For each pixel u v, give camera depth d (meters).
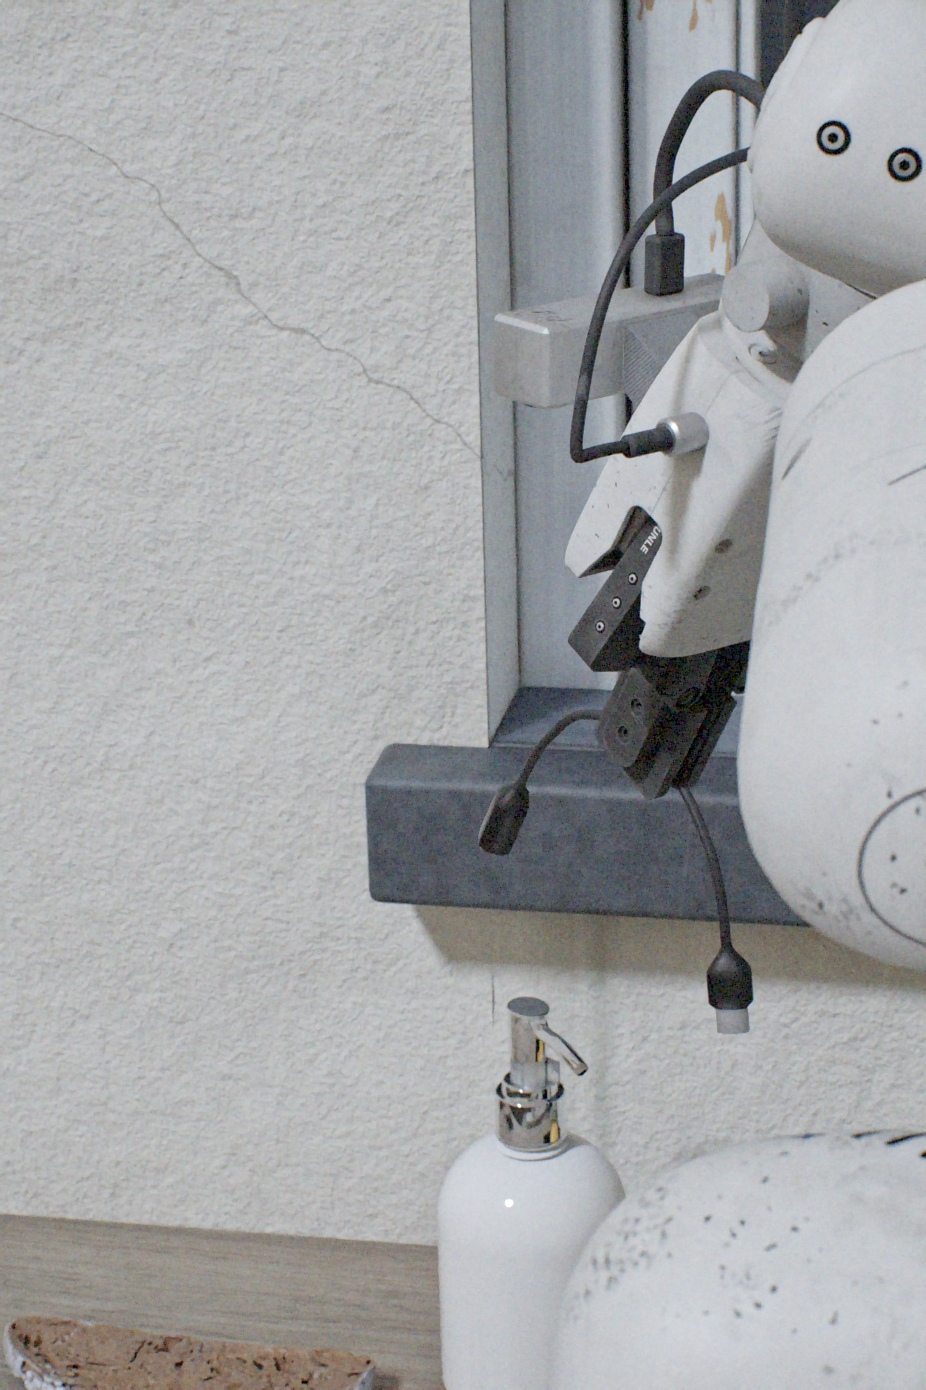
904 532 0.660
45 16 1.594
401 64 1.569
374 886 1.663
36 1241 1.786
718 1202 0.624
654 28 1.653
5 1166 1.806
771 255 0.976
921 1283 0.607
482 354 1.623
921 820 0.633
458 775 1.643
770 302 0.959
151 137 1.600
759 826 0.655
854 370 0.729
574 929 1.699
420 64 1.568
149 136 1.600
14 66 1.604
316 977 1.736
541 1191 1.582
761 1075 1.709
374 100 1.576
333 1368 1.637
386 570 1.653
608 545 1.033
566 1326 0.626
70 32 1.595
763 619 0.683
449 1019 1.729
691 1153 1.728
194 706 1.697
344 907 1.718
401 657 1.669
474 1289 1.596
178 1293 1.735
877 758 0.634
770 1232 0.617
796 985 1.687
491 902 1.654
